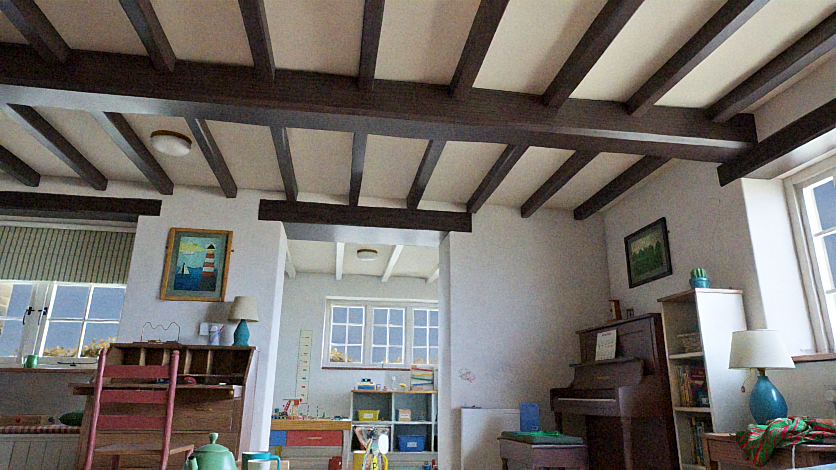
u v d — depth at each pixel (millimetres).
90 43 2462
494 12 2082
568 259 4403
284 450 6403
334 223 4194
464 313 4147
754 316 2856
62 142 3365
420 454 6269
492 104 2725
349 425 5058
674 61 2459
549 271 4349
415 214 4312
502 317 4182
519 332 4167
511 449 3383
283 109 2573
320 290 7022
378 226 4244
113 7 2229
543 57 2504
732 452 2330
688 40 2373
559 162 3621
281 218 4144
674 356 3048
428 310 7395
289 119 2665
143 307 3821
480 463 3755
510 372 4068
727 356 2808
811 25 2272
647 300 3844
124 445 2873
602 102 2829
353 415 6615
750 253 2908
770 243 2919
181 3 2197
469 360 4049
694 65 2392
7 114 2924
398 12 2225
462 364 4032
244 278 3980
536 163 3642
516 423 3869
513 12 2215
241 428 3264
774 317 2795
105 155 3631
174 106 2566
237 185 4116
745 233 2952
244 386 3333
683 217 3493
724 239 3110
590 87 2741
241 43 2440
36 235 4192
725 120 2878
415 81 2711
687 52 2369
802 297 2853
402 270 6851
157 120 3148
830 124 2464
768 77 2512
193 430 3248
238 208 4124
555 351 4166
